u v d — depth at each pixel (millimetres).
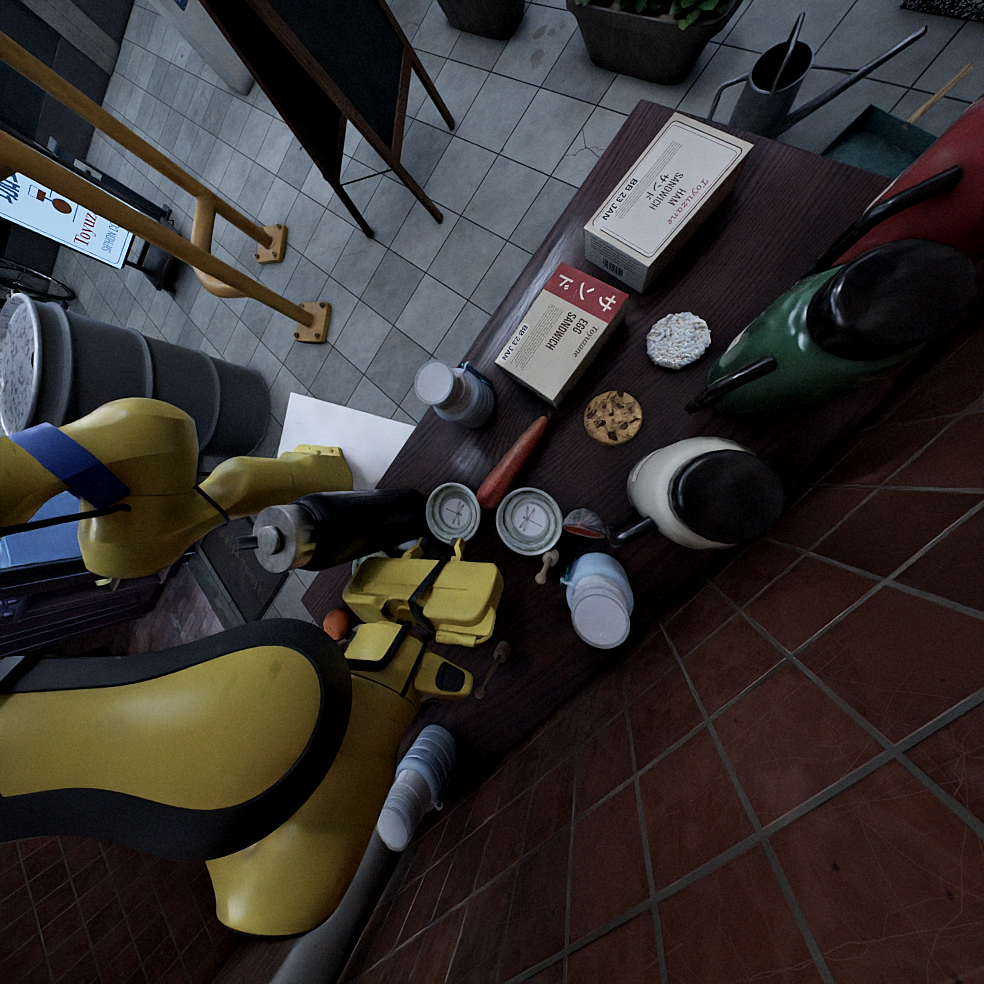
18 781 108
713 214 360
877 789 123
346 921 350
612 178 403
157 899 1046
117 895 1007
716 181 314
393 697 250
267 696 147
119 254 2012
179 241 1105
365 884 383
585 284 363
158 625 2326
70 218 1785
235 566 1951
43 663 128
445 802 500
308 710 154
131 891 1028
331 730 163
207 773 126
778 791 150
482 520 467
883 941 97
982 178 187
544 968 178
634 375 391
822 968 103
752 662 218
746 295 347
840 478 280
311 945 327
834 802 130
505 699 448
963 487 180
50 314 1128
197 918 1063
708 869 150
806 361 212
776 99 816
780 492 192
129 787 118
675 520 237
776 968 111
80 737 119
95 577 1732
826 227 320
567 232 425
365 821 204
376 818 214
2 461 287
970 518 165
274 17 784
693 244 367
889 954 94
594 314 358
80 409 1175
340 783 203
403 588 354
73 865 1001
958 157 193
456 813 436
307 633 184
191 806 122
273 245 1825
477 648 466
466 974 219
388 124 1117
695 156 321
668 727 238
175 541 419
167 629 2275
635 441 389
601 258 389
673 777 203
